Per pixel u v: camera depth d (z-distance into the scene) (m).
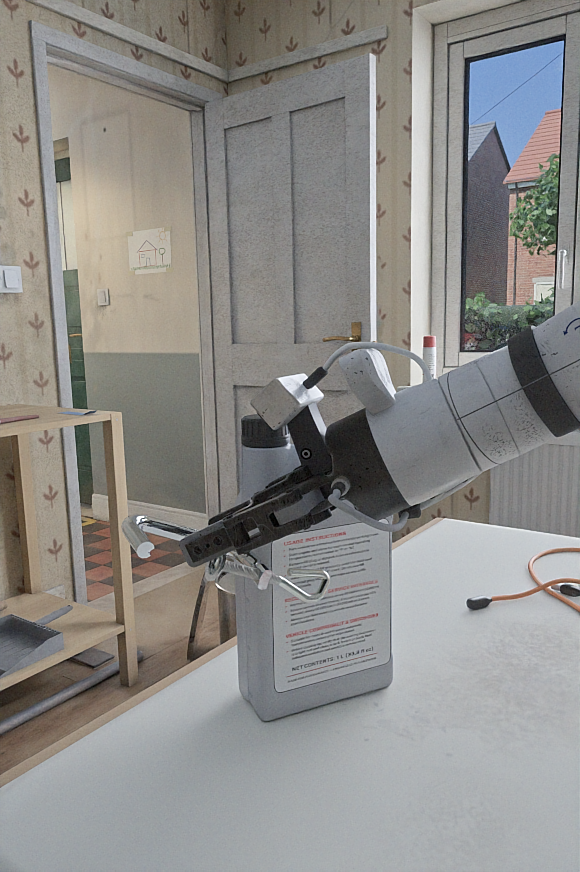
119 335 3.667
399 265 2.700
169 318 3.442
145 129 3.348
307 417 0.474
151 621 2.583
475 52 2.603
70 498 2.502
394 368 2.777
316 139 2.620
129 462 3.771
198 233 3.110
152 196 3.386
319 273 2.699
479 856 0.445
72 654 1.930
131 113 3.385
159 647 2.372
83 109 3.571
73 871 0.441
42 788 0.521
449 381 0.446
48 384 2.407
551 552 1.013
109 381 3.766
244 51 2.961
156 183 3.359
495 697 0.632
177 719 0.609
